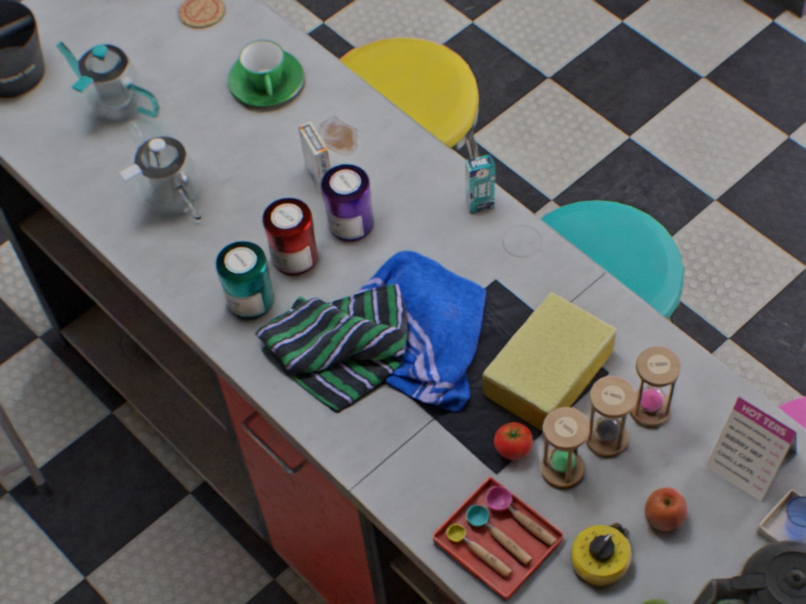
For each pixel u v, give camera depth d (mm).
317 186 2367
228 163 2408
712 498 2066
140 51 2545
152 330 2767
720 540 2032
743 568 1889
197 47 2547
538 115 3664
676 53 3765
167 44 2552
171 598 2997
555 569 2014
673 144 3605
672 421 2133
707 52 3765
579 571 1984
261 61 2488
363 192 2232
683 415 2138
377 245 2313
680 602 1984
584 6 3861
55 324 3231
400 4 3879
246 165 2405
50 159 2420
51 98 2491
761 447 2011
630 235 2636
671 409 2132
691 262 3416
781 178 3542
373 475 2097
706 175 3552
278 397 2169
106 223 2347
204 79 2507
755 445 2016
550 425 1984
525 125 3648
